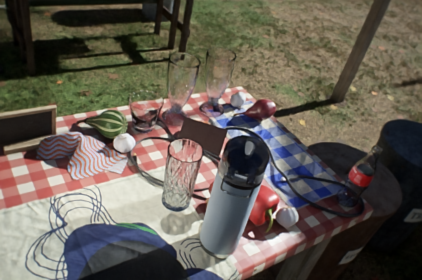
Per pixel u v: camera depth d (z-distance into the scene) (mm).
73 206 795
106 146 935
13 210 760
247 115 1155
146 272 711
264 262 788
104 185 855
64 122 996
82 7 3767
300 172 1017
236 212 670
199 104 1180
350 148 1651
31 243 712
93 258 713
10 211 757
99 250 728
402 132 1818
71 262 698
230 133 1093
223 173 637
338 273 1689
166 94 2826
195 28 3885
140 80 2925
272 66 3549
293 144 1109
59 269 684
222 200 663
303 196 948
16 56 2842
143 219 803
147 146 984
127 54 3184
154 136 1012
